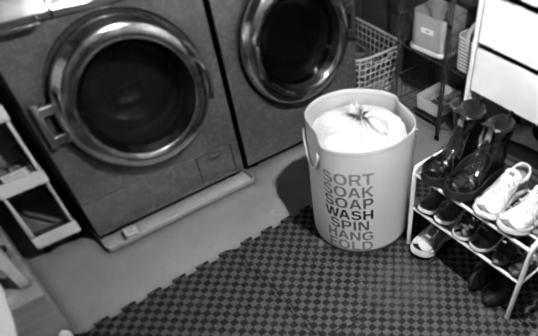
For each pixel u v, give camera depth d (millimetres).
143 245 2029
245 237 2087
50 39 1495
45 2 1436
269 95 2112
